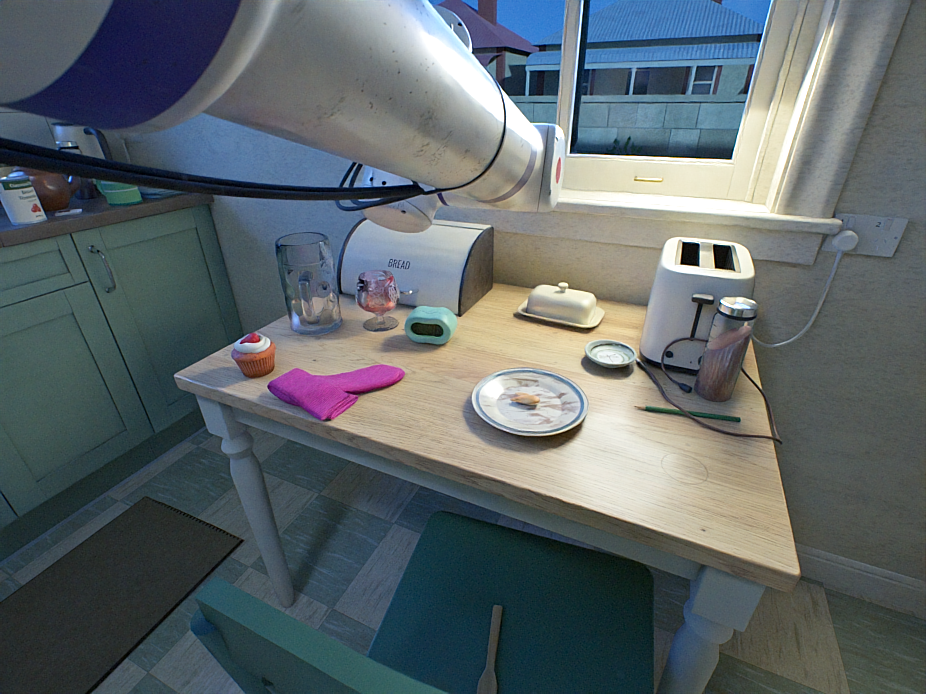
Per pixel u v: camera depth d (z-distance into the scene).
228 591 0.328
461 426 0.708
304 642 0.297
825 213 0.895
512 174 0.420
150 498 1.525
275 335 0.985
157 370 1.573
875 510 1.127
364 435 0.690
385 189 0.353
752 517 0.552
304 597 1.229
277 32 0.148
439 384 0.812
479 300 1.150
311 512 1.482
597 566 0.807
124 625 1.157
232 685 1.045
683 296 0.778
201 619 0.339
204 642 0.337
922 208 0.848
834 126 0.840
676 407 0.735
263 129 0.198
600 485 0.599
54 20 0.095
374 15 0.180
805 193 0.902
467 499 0.713
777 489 0.591
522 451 0.657
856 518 1.156
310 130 0.204
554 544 0.848
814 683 1.043
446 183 0.355
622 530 0.556
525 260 1.222
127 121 0.134
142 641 1.127
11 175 1.251
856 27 0.775
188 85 0.127
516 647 0.689
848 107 0.818
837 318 0.982
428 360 0.887
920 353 0.948
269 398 0.777
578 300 0.995
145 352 1.516
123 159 1.715
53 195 1.296
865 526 1.155
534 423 0.706
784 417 1.120
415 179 0.333
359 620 1.174
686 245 0.938
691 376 0.831
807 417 1.098
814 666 1.074
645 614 0.732
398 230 0.623
